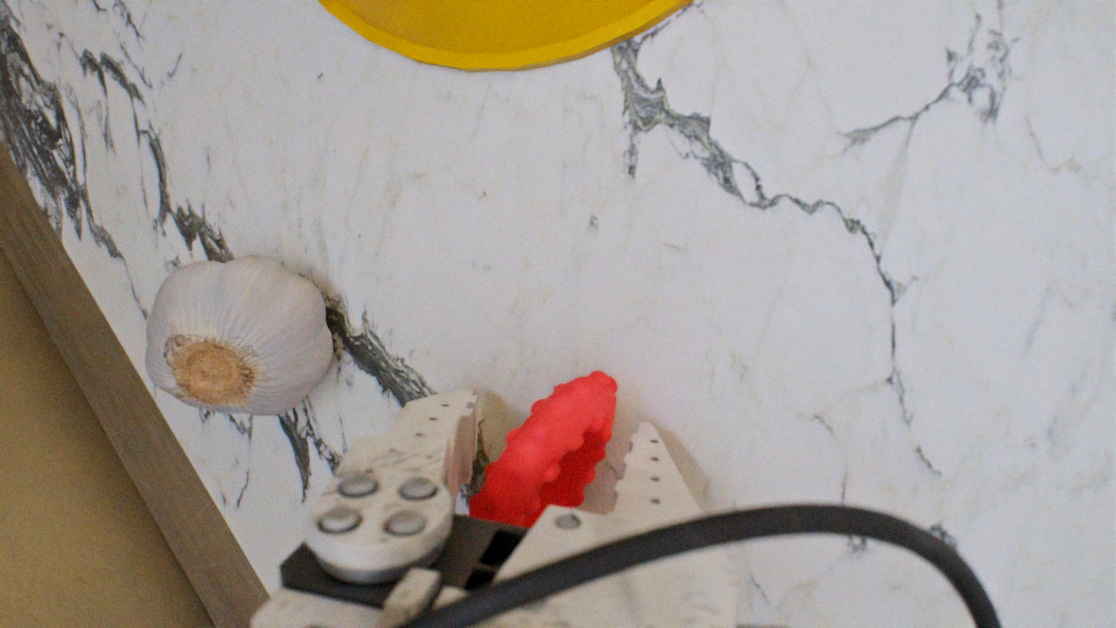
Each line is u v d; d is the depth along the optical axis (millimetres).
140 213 272
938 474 171
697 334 192
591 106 201
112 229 278
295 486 249
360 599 108
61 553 262
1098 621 160
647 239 196
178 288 206
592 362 204
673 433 196
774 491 186
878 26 172
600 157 200
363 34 224
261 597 262
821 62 177
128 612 265
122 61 272
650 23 190
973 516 169
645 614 102
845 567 180
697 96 189
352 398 237
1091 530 160
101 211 280
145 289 273
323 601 109
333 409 241
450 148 219
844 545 180
